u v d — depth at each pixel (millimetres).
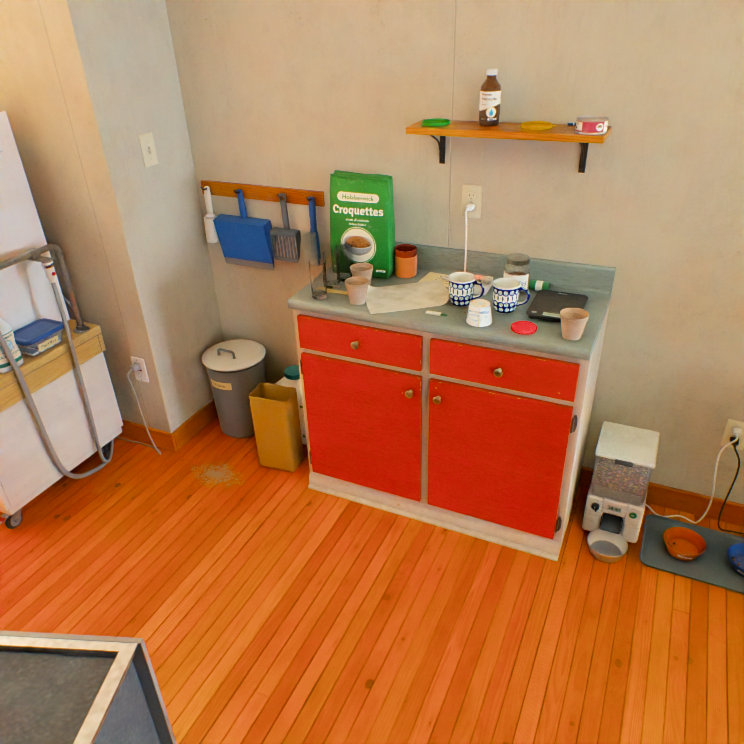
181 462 2808
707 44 1747
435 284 2267
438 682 1881
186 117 2553
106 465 2809
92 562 2328
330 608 2117
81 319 2531
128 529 2466
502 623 2046
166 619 2103
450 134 1987
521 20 1903
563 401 1969
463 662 1933
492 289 2039
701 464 2333
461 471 2250
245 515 2508
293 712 1818
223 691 1880
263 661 1958
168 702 1858
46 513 2560
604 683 1863
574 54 1887
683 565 2222
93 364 2614
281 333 2887
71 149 2286
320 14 2141
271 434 2647
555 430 2008
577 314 1896
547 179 2084
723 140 1834
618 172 1986
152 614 2122
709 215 1939
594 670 1899
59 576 2278
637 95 1869
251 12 2237
